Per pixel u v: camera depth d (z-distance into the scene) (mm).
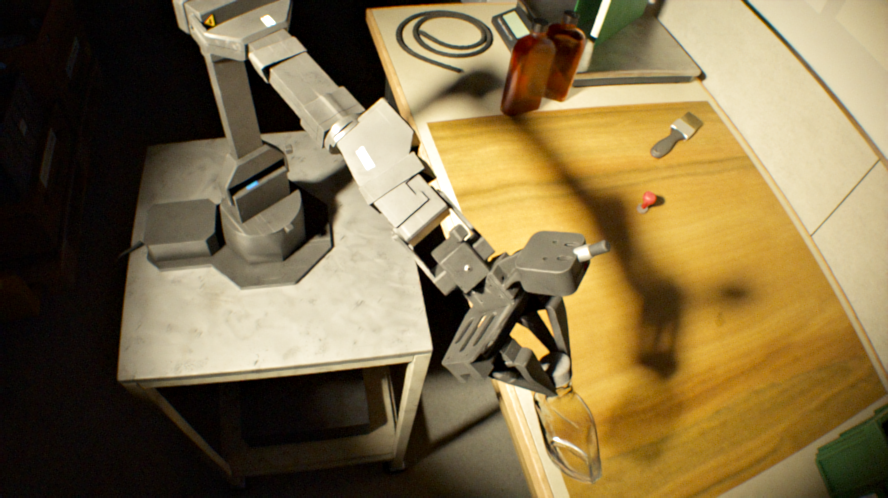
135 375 727
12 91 1481
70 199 1764
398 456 1362
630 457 760
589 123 1150
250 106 680
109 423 1491
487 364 457
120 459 1438
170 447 1487
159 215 817
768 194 1116
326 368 805
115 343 1635
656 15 1449
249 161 729
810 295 973
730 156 1165
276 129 2227
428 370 1736
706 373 851
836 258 1023
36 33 1874
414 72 1172
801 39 977
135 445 1470
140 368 734
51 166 1603
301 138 1012
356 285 856
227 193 736
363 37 2645
